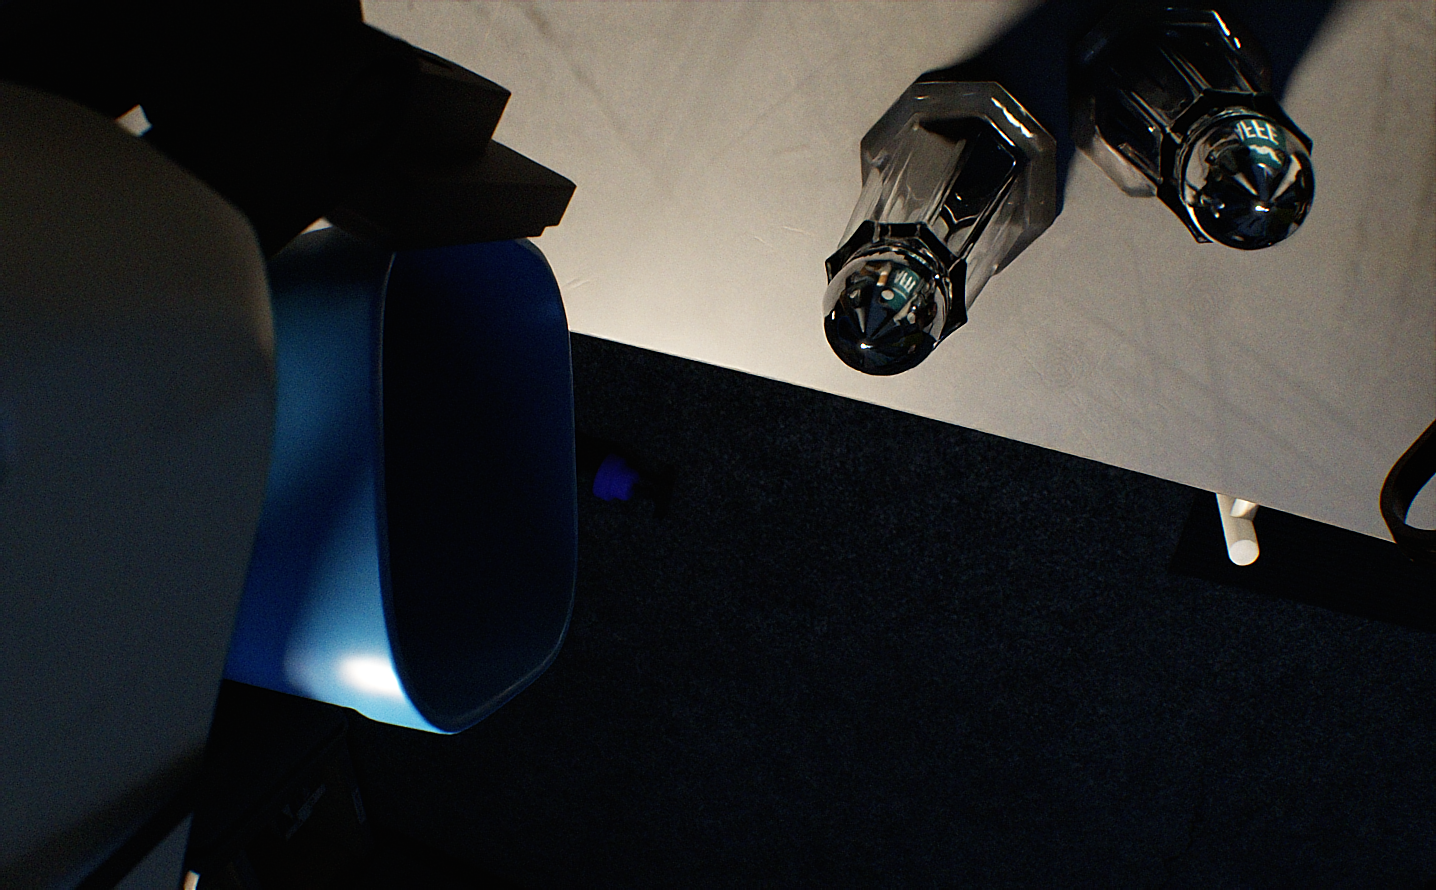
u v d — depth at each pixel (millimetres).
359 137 63
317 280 91
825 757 1602
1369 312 187
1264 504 219
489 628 141
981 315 224
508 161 97
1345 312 190
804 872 1788
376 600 88
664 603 1555
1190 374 211
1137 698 1317
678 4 212
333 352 88
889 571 1365
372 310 88
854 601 1414
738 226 235
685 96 223
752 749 1656
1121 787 1409
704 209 236
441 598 146
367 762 2194
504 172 90
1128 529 1197
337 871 2207
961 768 1505
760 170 226
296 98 53
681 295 250
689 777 1759
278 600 92
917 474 1273
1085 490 1194
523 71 234
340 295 89
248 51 53
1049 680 1358
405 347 148
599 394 1396
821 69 209
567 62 229
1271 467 214
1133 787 1400
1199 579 1191
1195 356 209
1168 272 202
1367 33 160
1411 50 157
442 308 143
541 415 149
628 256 250
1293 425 207
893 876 1703
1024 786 1478
